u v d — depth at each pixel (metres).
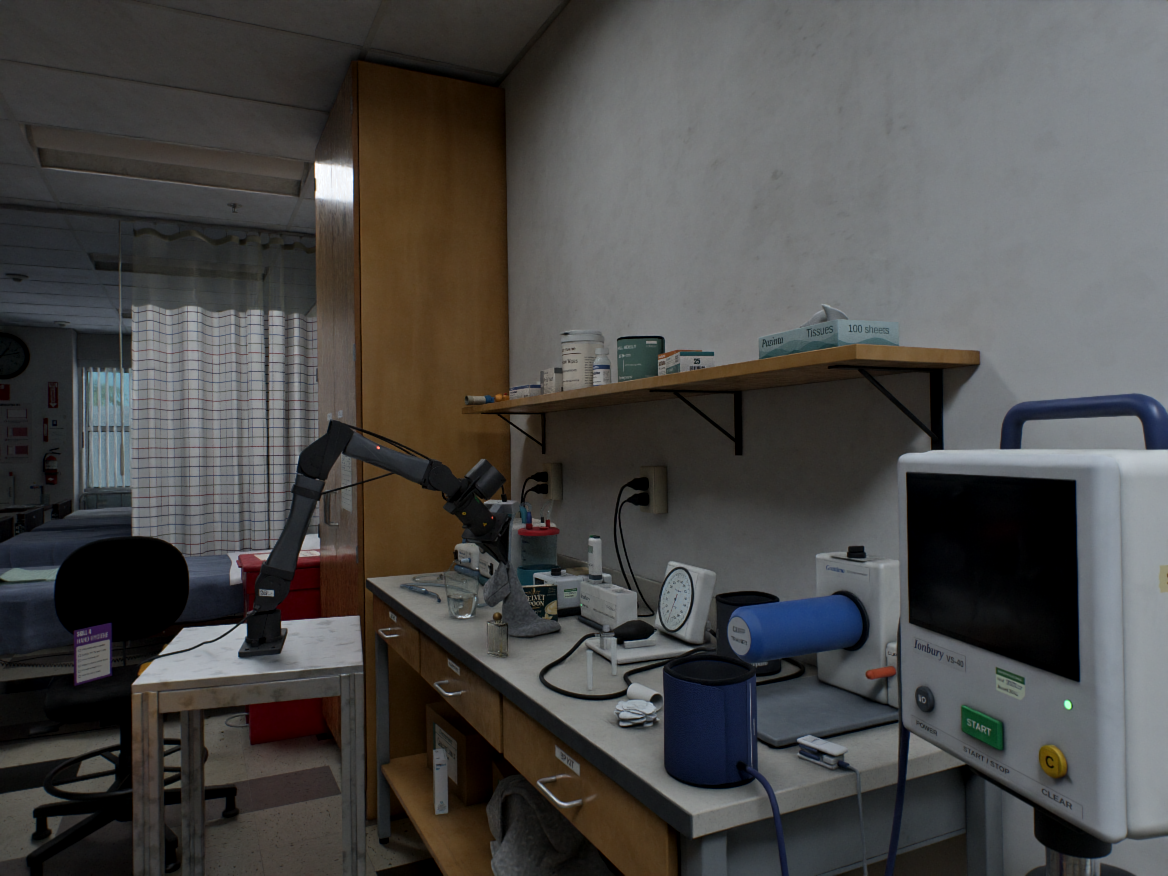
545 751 1.315
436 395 2.892
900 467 0.740
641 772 1.035
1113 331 1.042
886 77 1.376
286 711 3.552
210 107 3.253
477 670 1.598
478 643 1.730
